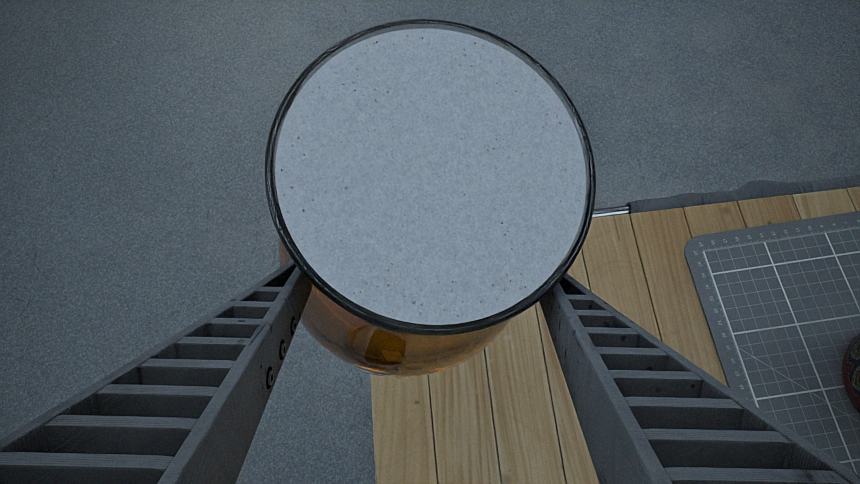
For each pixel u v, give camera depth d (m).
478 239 0.129
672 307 0.502
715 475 0.075
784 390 0.466
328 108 0.132
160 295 1.527
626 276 0.515
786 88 1.643
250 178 1.651
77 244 1.606
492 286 0.127
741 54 1.701
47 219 1.645
